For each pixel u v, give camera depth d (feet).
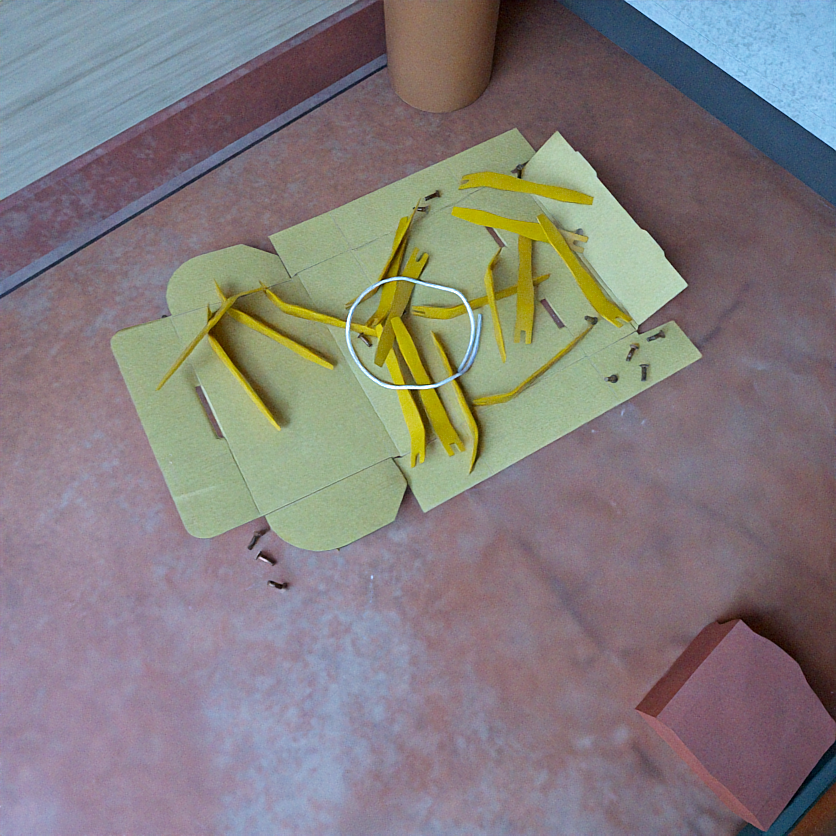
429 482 1.955
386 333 2.063
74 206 2.246
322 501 1.860
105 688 1.756
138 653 1.791
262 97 2.443
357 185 2.429
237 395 1.981
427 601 1.840
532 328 2.174
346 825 1.627
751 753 1.527
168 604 1.842
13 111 1.883
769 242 2.314
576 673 1.762
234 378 2.007
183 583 1.864
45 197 2.141
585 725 1.712
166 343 2.013
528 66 2.668
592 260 2.252
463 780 1.664
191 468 1.826
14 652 1.794
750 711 1.562
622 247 2.170
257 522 1.932
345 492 1.886
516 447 2.007
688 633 1.800
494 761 1.681
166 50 2.063
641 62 2.667
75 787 1.664
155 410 1.886
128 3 1.869
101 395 2.100
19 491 1.976
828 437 2.022
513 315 2.194
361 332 2.154
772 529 1.911
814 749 1.532
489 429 2.032
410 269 2.226
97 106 2.050
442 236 2.324
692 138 2.508
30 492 1.974
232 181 2.442
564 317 2.189
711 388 2.091
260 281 2.132
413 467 1.925
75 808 1.645
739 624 1.640
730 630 1.638
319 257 2.287
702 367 2.121
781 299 2.220
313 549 1.755
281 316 2.158
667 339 2.148
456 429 2.033
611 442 2.022
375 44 2.629
